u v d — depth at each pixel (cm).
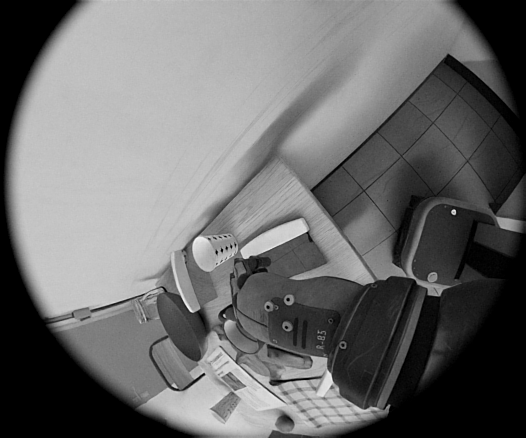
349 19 14.7
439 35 28.0
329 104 30.3
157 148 16.5
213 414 23.9
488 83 35.3
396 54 26.8
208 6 8.3
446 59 51.8
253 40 12.8
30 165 6.4
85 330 59.1
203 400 80.8
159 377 70.8
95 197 14.6
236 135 23.0
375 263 76.6
